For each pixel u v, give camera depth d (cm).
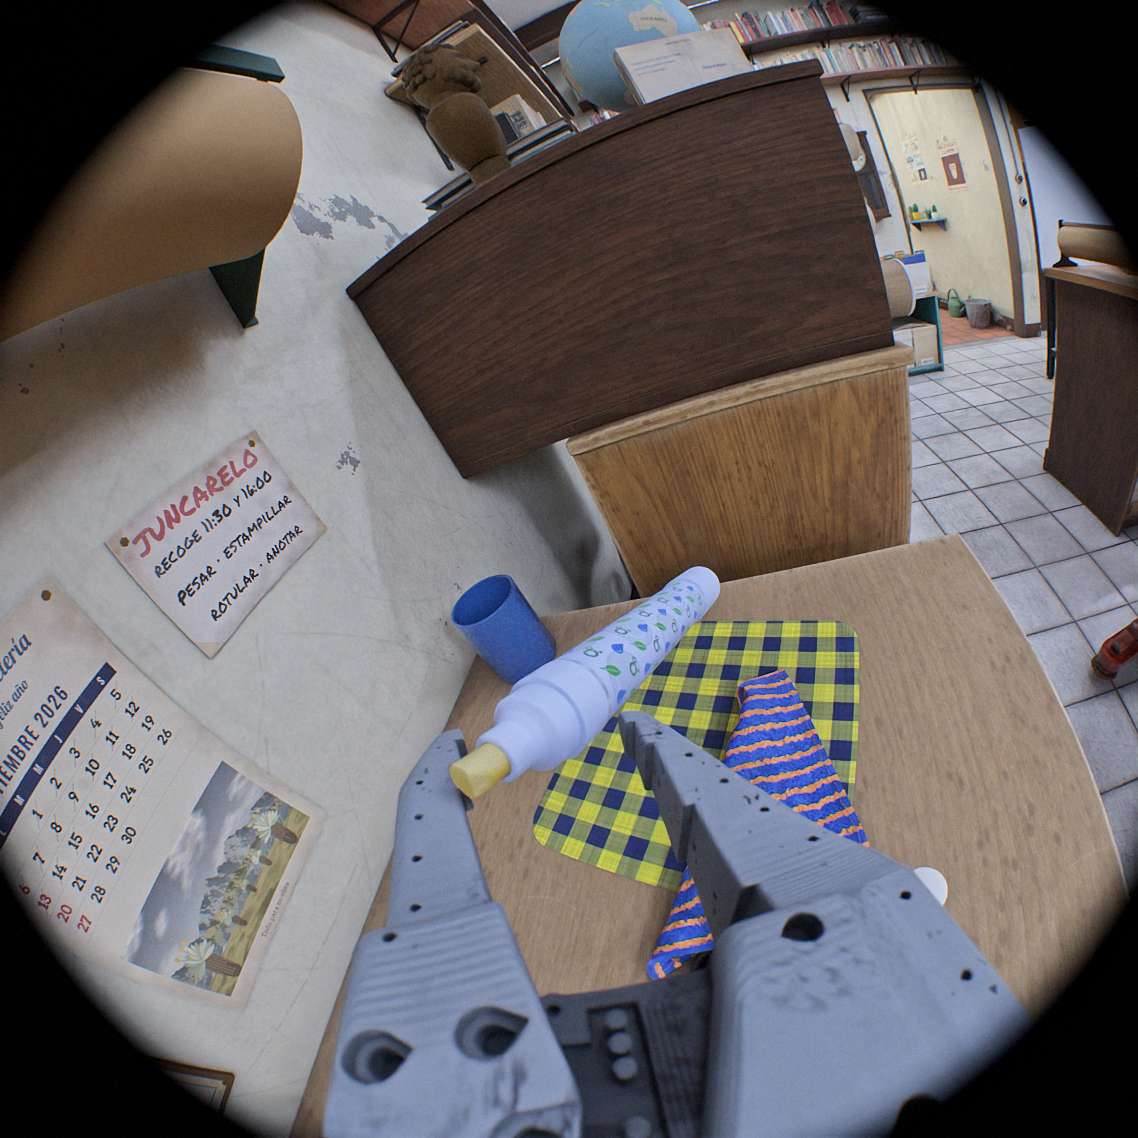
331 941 26.0
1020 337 205.7
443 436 56.1
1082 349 73.0
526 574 72.0
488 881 29.8
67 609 15.5
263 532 31.4
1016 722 19.2
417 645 46.7
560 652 48.7
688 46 21.9
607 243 35.9
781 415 43.4
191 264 17.4
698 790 6.5
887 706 26.4
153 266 14.2
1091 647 68.9
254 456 31.1
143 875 15.1
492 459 57.2
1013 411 155.7
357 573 41.0
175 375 24.0
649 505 55.8
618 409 48.8
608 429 49.0
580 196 32.9
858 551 52.4
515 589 44.0
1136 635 50.0
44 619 13.8
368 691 39.1
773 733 28.3
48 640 13.9
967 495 137.9
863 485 46.0
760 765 26.6
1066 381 88.4
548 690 8.4
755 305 37.0
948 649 26.5
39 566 13.9
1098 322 59.6
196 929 16.6
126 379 19.9
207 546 26.4
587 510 103.7
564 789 34.3
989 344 219.5
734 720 32.4
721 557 58.8
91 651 16.7
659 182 30.5
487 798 36.8
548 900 26.8
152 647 21.2
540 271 39.2
